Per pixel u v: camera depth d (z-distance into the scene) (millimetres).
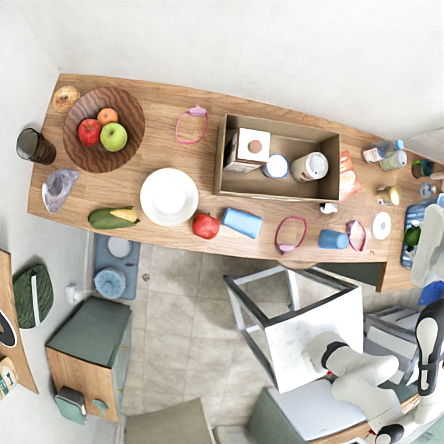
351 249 874
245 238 815
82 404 622
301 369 840
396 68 508
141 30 551
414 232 530
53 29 511
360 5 358
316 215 864
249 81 757
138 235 761
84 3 430
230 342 1623
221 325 1631
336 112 847
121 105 759
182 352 1557
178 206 785
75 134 721
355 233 884
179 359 1544
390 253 906
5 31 370
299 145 878
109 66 737
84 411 596
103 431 987
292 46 550
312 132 795
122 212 716
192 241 787
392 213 927
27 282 617
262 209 834
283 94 801
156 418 1296
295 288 1607
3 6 308
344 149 913
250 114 865
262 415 1384
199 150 823
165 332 1560
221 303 1653
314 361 794
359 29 427
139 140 730
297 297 1602
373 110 761
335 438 747
